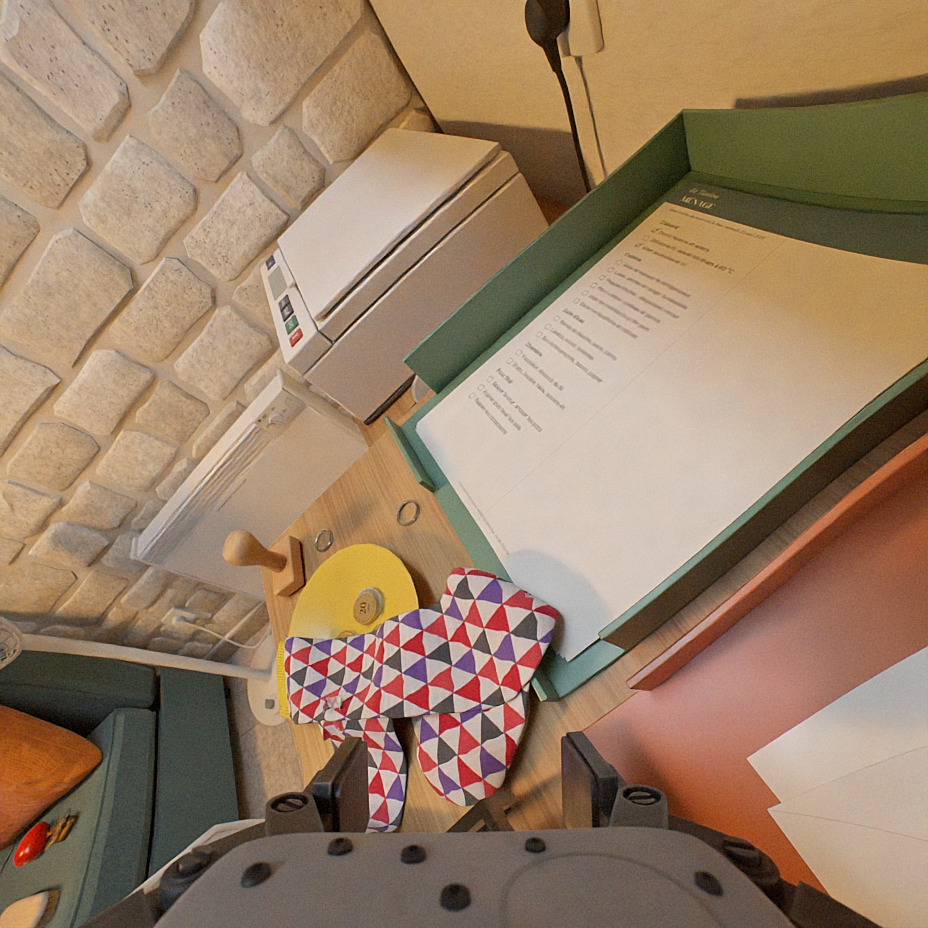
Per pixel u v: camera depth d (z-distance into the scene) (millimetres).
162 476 1029
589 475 255
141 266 736
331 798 105
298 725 302
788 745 154
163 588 1245
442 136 543
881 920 130
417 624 256
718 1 266
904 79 228
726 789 160
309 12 609
